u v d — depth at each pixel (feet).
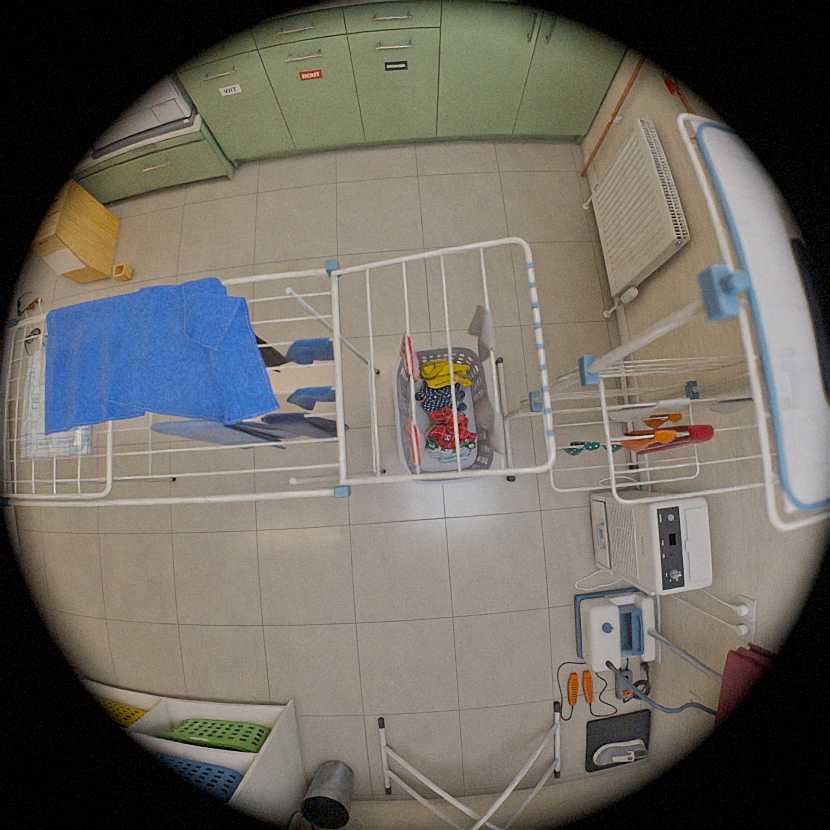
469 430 5.773
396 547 5.584
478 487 5.680
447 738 5.218
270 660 5.385
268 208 6.294
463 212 6.239
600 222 5.623
